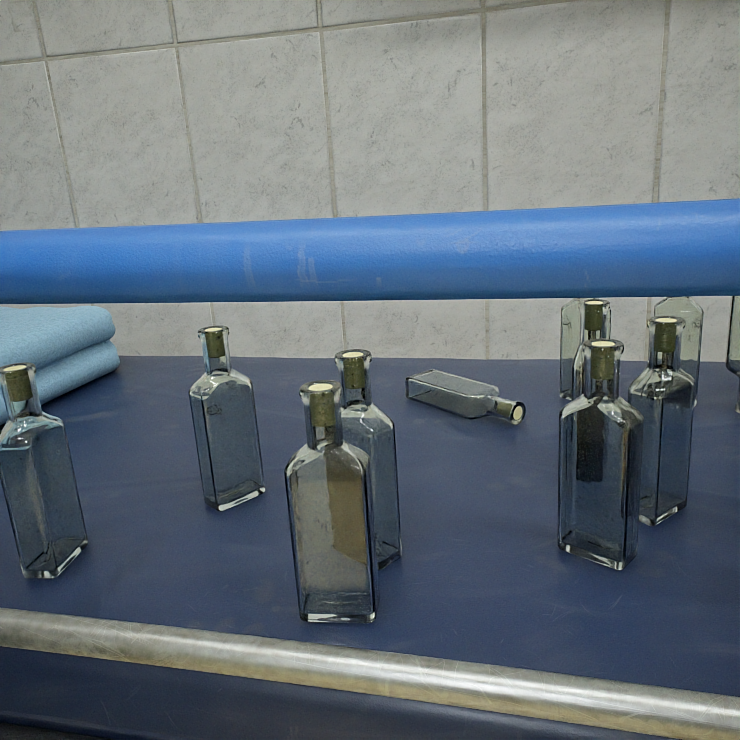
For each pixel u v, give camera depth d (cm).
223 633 29.0
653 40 80.6
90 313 85.1
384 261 21.0
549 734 31.8
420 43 86.7
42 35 98.7
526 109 86.0
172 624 39.7
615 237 19.4
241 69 93.1
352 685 26.9
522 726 32.2
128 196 102.7
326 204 95.7
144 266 23.1
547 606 38.8
